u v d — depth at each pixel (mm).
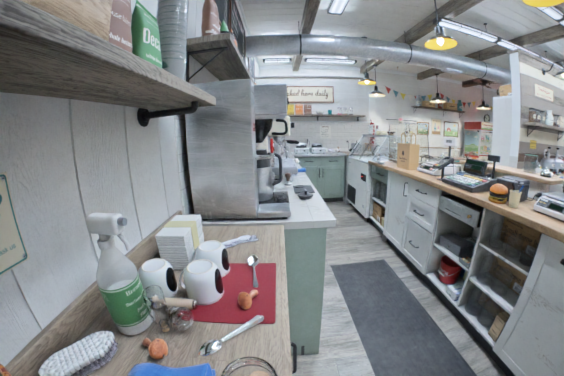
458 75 4739
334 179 4106
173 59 539
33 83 198
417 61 2936
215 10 890
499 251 959
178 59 550
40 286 244
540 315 581
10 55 114
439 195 1523
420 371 912
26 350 172
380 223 2796
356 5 2348
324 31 3230
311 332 1119
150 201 683
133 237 570
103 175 456
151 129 690
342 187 4134
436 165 1599
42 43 124
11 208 208
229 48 962
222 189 952
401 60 2963
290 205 1191
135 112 588
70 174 348
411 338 1163
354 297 1660
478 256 1126
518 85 1754
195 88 553
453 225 1573
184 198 955
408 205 1986
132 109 571
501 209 901
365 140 4508
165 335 351
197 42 849
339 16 2689
